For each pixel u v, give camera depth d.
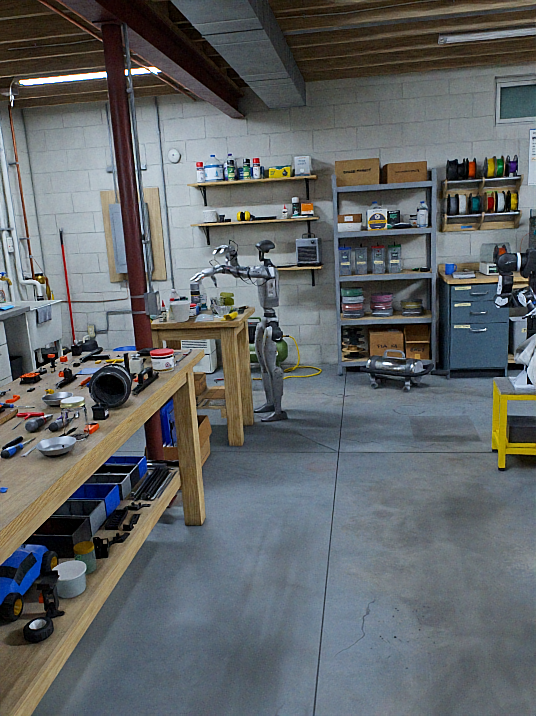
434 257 5.439
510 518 3.025
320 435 4.294
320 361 6.272
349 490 3.429
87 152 6.126
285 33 4.097
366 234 5.481
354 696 1.979
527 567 2.615
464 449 3.902
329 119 5.720
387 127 5.662
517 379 3.581
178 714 1.949
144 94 5.701
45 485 1.556
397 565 2.686
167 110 5.917
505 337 5.290
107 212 6.219
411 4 3.769
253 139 5.863
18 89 5.458
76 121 6.070
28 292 6.168
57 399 2.271
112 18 2.792
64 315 6.569
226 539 2.987
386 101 5.612
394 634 2.255
